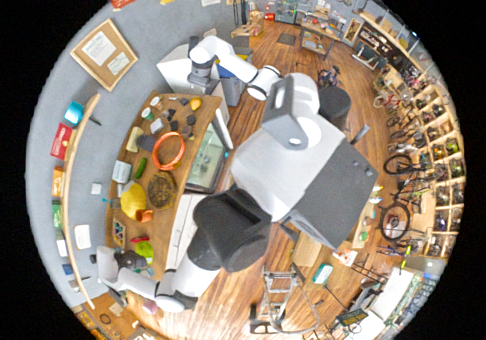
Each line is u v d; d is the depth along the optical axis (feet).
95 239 1.246
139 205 1.807
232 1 1.759
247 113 5.473
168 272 0.824
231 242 0.524
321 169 0.668
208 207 0.768
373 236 4.060
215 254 0.596
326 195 0.618
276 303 3.129
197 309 3.782
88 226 1.101
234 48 4.074
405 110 5.034
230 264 0.501
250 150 0.787
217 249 0.559
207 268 0.638
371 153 4.908
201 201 0.819
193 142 2.107
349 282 3.650
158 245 1.792
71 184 0.723
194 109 2.190
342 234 0.531
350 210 0.562
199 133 2.133
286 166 0.714
